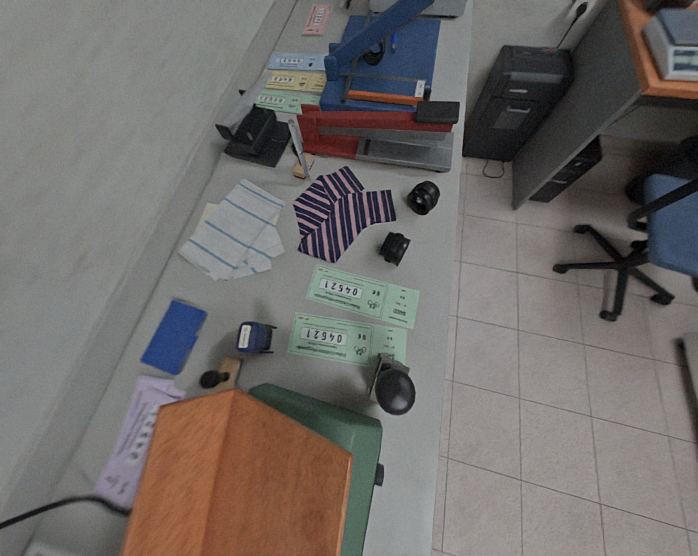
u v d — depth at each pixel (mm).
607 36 959
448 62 612
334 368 381
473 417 1108
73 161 313
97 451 362
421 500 318
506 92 1192
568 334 1203
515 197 1439
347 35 622
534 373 1153
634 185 1394
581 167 1177
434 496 319
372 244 451
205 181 522
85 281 350
